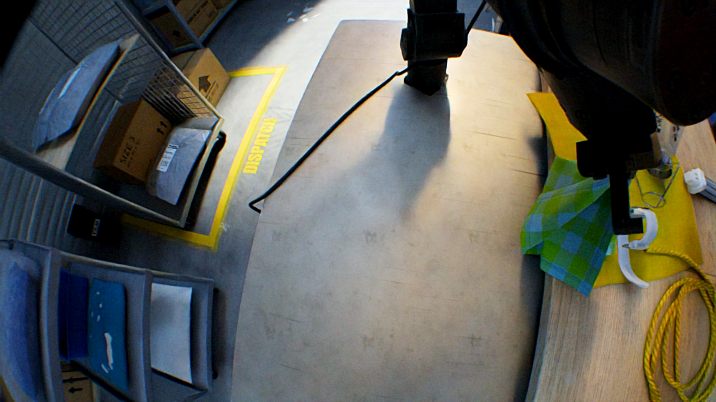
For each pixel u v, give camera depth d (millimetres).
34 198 597
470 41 429
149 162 1061
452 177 362
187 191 1083
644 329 258
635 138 124
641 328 258
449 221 348
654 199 297
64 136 428
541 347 267
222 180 1264
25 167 384
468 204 353
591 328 262
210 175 1273
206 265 1158
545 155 371
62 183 578
